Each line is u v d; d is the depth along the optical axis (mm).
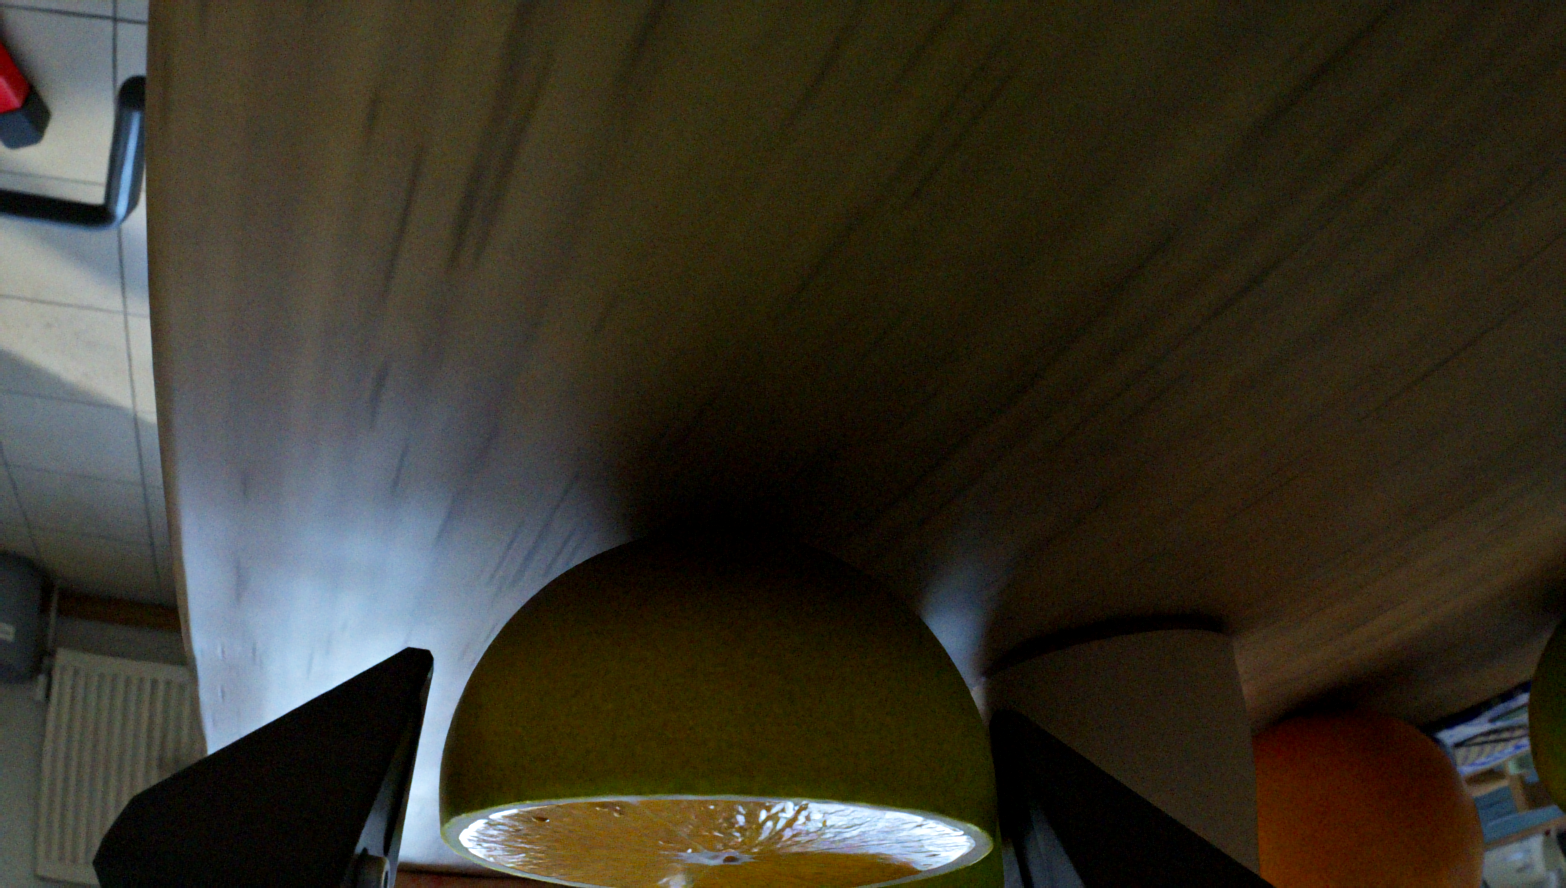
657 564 144
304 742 127
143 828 103
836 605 140
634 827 137
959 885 198
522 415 137
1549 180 108
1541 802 1909
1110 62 93
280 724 130
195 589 177
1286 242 117
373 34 84
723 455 150
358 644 204
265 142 92
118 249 1438
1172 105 98
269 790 116
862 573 155
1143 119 99
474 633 201
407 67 87
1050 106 97
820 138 100
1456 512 194
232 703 235
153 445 1913
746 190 105
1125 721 213
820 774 124
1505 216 113
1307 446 162
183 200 97
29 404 1751
